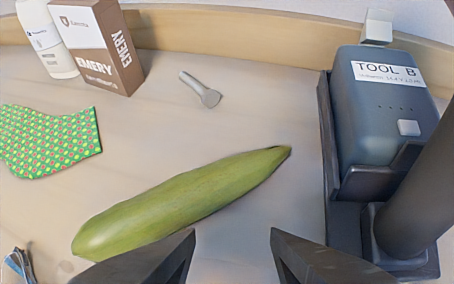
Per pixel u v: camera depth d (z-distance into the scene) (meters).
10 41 0.416
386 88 0.182
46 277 0.185
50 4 0.230
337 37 0.254
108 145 0.259
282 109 0.266
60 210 0.221
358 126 0.168
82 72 0.303
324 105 0.234
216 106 0.275
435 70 0.237
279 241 0.120
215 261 0.188
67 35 0.258
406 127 0.157
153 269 0.082
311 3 0.253
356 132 0.168
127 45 0.263
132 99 0.293
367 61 0.200
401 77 0.187
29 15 0.254
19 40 0.407
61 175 0.242
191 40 0.315
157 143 0.255
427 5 0.206
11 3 0.363
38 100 0.313
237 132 0.254
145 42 0.338
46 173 0.240
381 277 0.067
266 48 0.293
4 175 0.248
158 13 0.297
